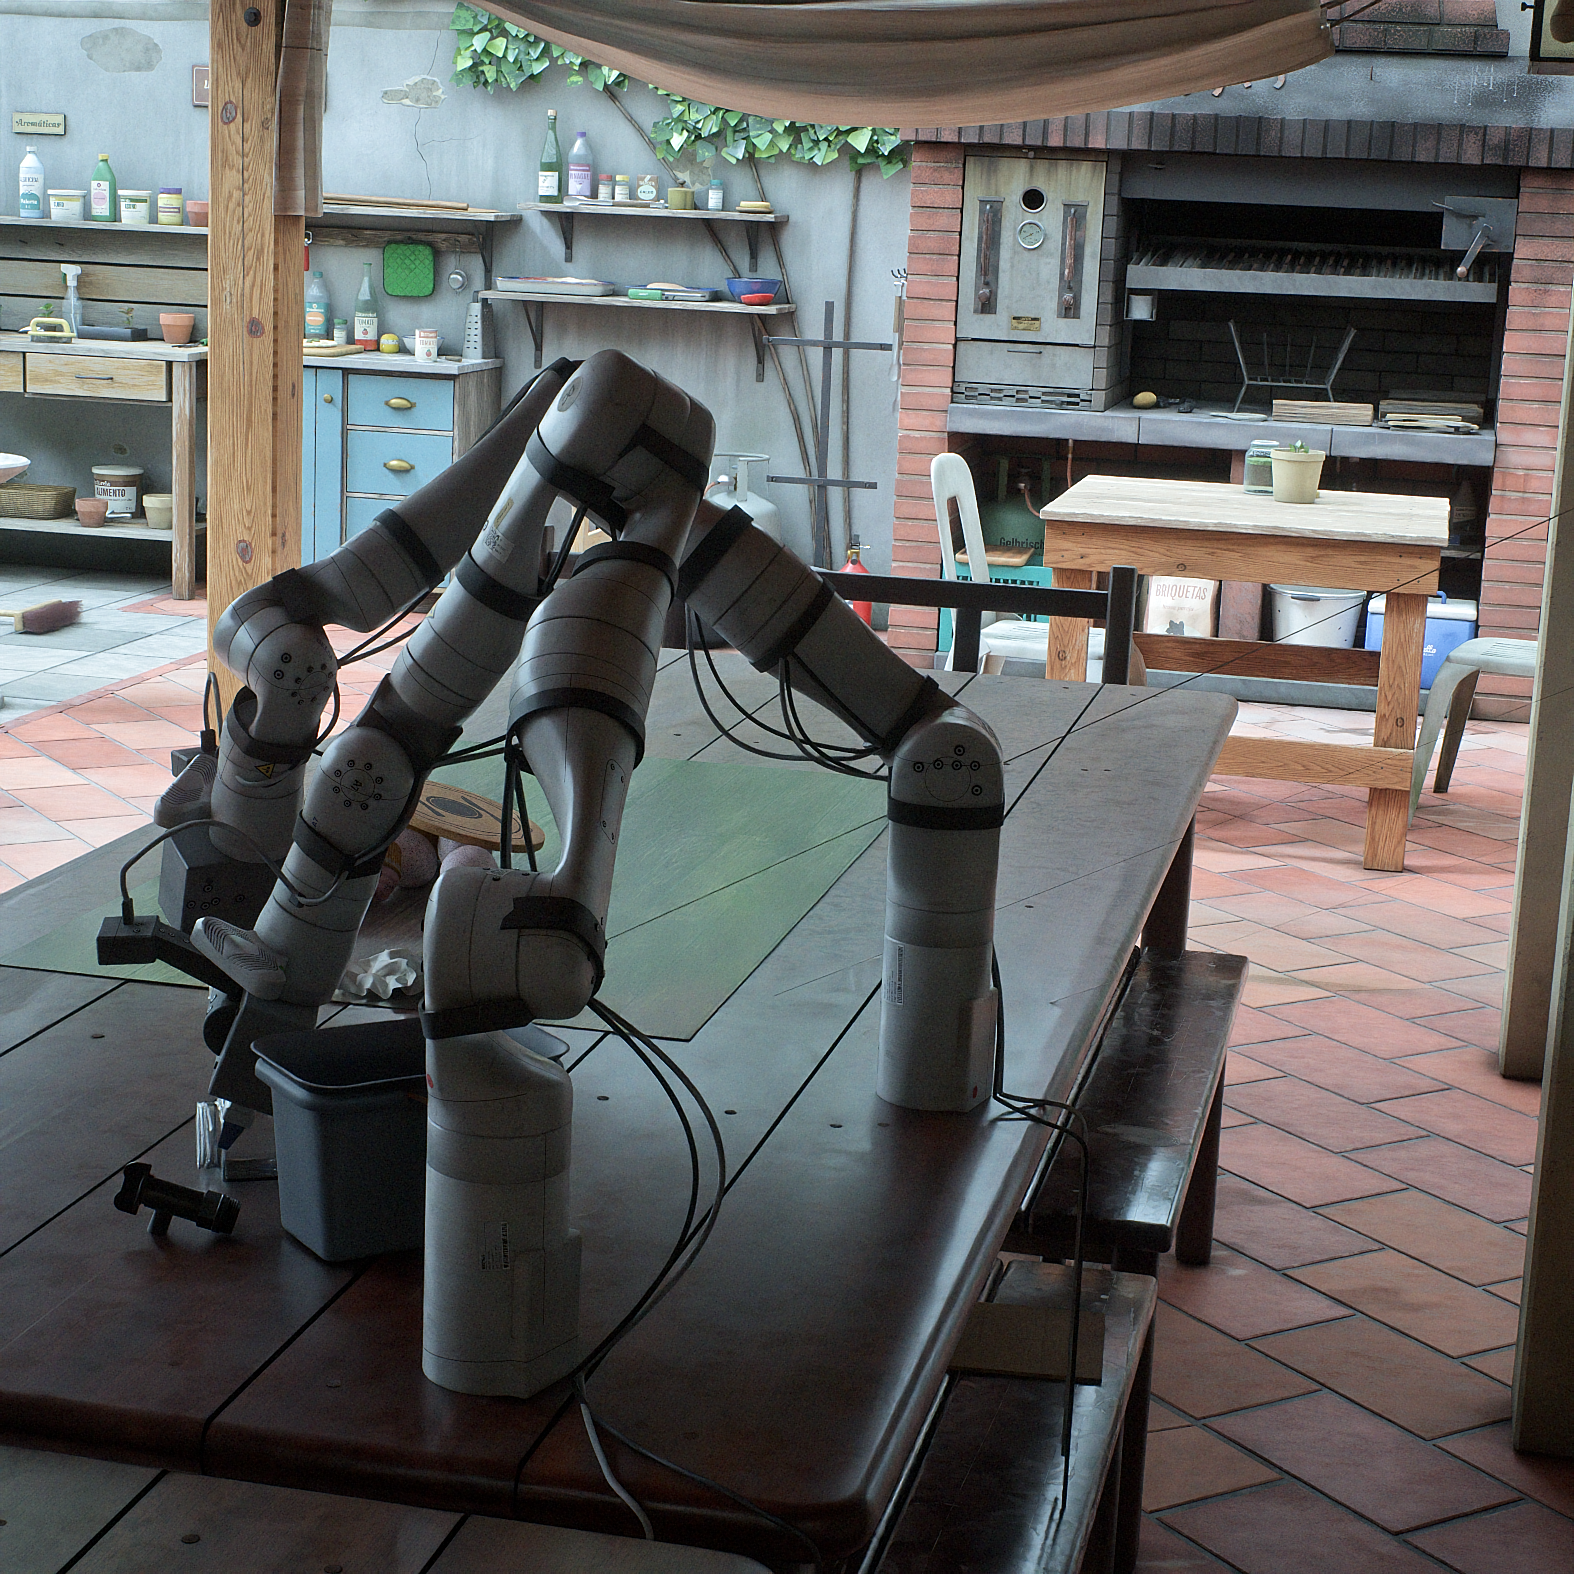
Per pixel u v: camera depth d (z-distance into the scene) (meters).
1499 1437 3.794
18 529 10.314
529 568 2.084
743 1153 2.347
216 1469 1.808
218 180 5.839
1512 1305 4.257
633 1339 1.966
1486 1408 3.883
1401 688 6.840
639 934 2.989
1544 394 8.774
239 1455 1.801
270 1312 1.984
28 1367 1.878
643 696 1.941
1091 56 5.316
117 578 10.644
